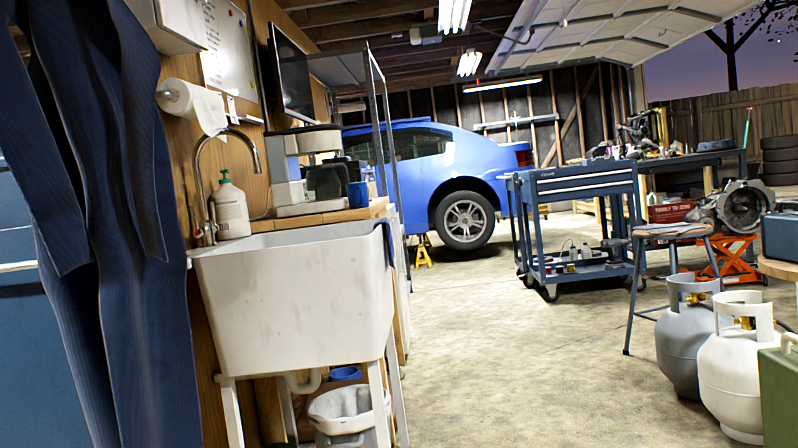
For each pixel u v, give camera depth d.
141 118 1.264
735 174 9.197
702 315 2.057
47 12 1.221
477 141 5.687
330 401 1.837
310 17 5.180
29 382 1.511
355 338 1.452
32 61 1.249
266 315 1.453
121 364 1.313
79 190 1.411
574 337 2.990
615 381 2.363
